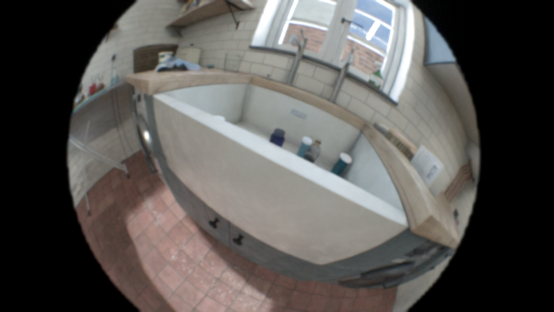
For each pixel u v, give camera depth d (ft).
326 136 1.671
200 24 1.814
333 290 1.541
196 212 1.488
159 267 1.044
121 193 1.636
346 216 0.376
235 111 1.812
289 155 0.439
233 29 1.755
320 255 0.612
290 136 1.900
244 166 0.463
